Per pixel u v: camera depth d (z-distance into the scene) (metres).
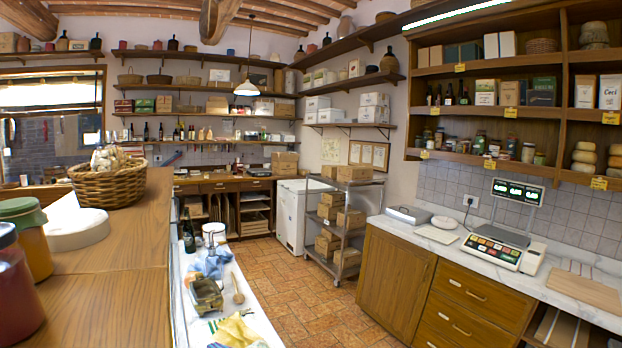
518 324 0.788
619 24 0.593
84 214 0.322
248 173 3.289
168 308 0.200
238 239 3.207
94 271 0.228
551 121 1.011
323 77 2.885
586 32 0.666
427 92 1.737
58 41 1.894
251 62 3.252
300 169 3.641
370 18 2.277
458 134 1.609
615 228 0.718
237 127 3.539
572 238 0.923
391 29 1.908
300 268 2.640
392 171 2.247
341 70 2.553
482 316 0.959
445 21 1.298
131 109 2.555
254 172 3.146
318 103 2.922
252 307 0.757
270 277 2.423
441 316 1.177
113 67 2.491
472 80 1.449
